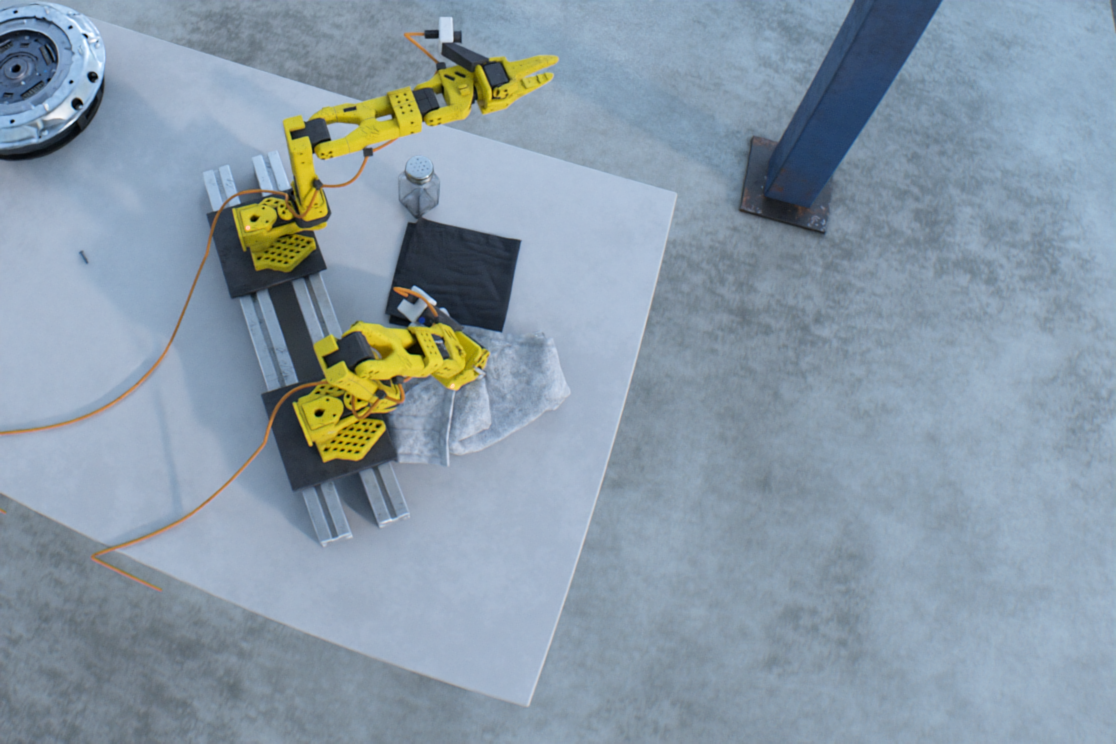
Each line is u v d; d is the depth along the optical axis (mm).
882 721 1465
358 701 1561
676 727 1500
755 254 2144
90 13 2638
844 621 1600
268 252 1299
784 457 1836
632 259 1348
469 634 1030
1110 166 2231
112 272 1347
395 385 1096
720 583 1678
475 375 1204
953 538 1681
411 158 1343
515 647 1017
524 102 2431
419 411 1180
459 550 1098
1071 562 1613
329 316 1264
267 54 2539
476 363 1132
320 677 1592
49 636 1624
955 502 1730
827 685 1522
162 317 1304
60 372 1249
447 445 1153
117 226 1394
